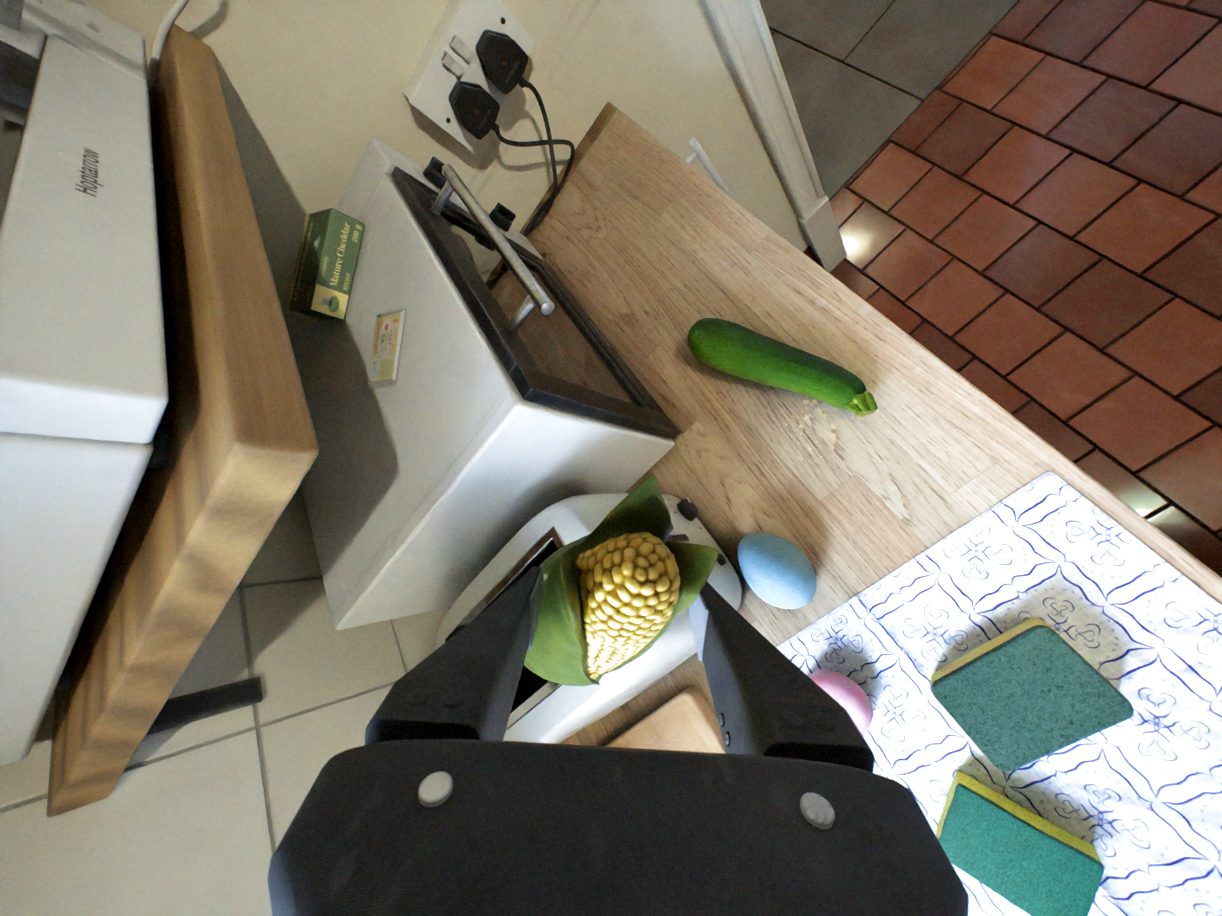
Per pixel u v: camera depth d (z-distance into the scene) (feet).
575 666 0.598
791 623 1.442
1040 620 1.090
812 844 0.245
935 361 1.301
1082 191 3.381
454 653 0.394
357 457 1.462
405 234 1.448
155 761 1.218
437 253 1.351
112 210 0.750
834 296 1.481
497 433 1.087
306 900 0.217
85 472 0.606
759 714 0.352
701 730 1.497
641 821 0.249
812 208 3.549
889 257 4.080
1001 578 1.163
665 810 0.256
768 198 3.277
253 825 1.251
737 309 1.672
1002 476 1.187
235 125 1.608
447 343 1.241
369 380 1.475
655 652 1.102
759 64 2.422
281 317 0.778
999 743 1.052
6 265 0.569
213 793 1.242
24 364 0.506
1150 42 3.261
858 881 0.230
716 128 2.620
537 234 2.372
